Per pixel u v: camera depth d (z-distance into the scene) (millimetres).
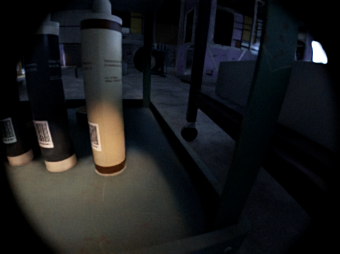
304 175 130
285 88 83
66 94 1400
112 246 132
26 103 487
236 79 357
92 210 167
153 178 230
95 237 138
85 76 171
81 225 147
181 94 1853
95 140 202
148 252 102
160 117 432
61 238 129
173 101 1415
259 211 327
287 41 71
